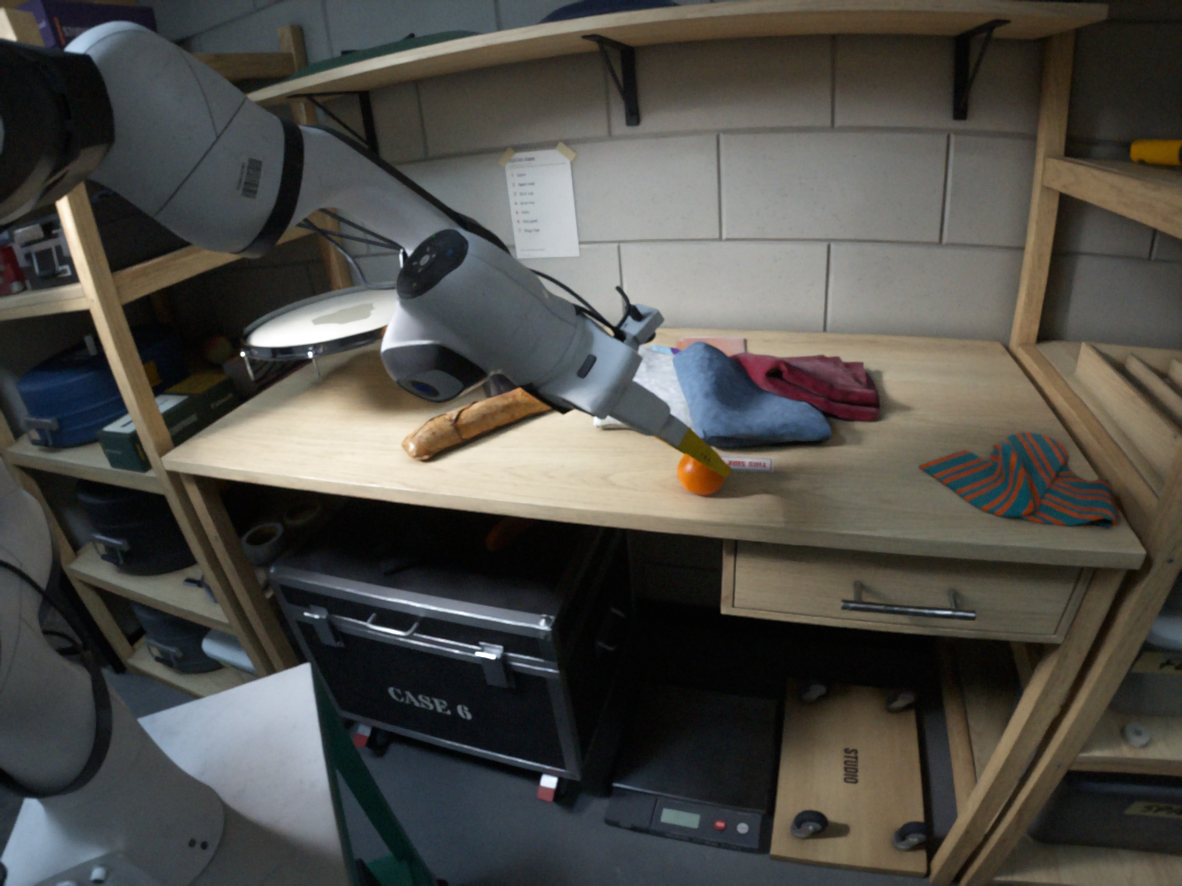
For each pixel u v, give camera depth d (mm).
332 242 577
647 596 1648
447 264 446
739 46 970
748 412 812
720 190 1103
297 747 616
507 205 1235
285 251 1447
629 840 1135
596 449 840
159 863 445
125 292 876
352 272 1421
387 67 891
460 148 1201
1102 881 840
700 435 784
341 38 1144
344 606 1077
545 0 1014
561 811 1204
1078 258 956
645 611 1667
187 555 1326
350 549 1154
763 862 1062
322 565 1115
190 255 993
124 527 1238
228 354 1526
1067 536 579
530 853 1124
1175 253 887
